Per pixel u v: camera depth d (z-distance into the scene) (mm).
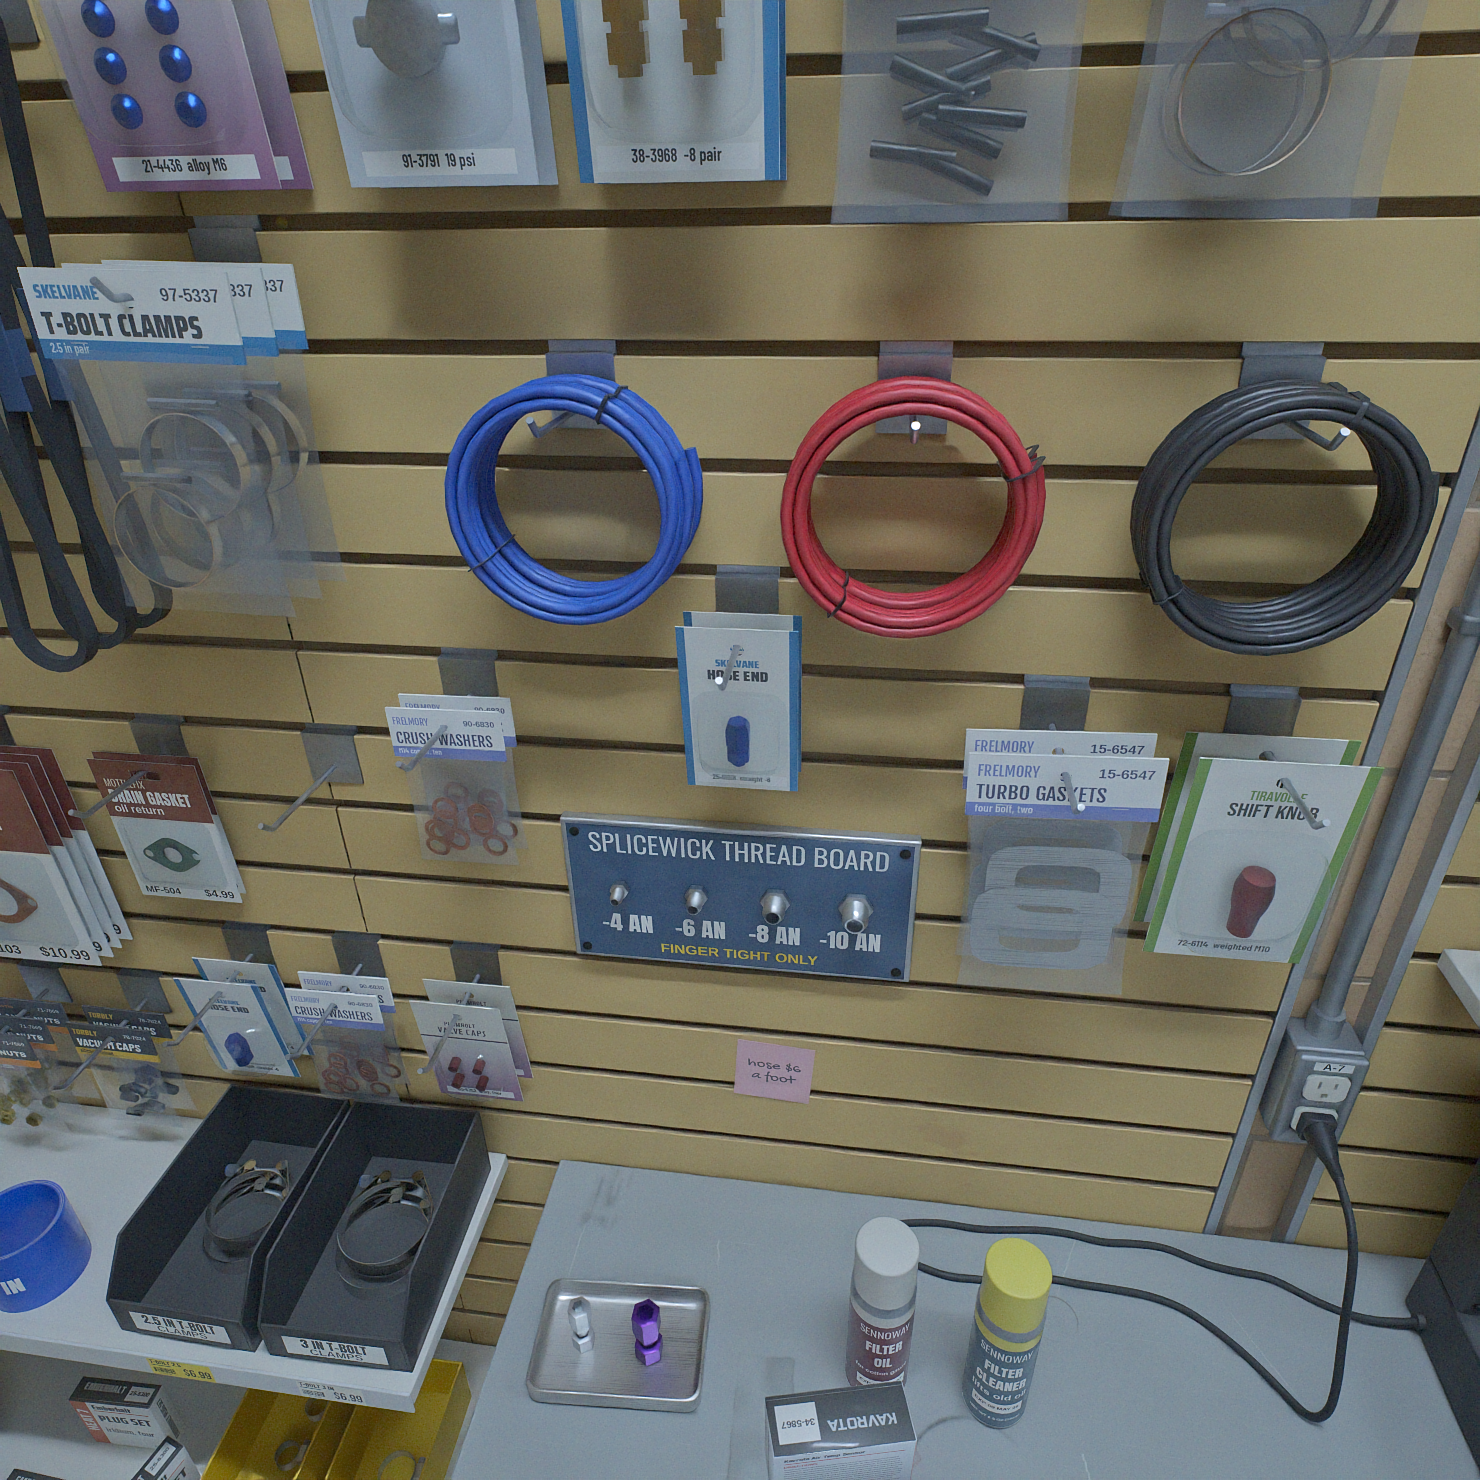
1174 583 609
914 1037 921
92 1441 1192
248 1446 1172
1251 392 585
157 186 609
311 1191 957
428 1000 998
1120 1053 895
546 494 716
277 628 804
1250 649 622
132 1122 1129
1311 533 654
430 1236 913
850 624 652
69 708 875
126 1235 920
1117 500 661
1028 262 601
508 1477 813
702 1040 963
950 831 806
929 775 784
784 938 869
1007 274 606
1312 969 844
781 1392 866
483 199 627
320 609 789
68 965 1051
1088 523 671
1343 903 809
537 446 700
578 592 704
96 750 894
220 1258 981
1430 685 711
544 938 927
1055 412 640
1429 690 706
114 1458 1175
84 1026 998
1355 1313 908
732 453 683
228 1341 901
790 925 861
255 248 659
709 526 710
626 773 824
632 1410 855
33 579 814
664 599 743
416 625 784
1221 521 658
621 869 858
